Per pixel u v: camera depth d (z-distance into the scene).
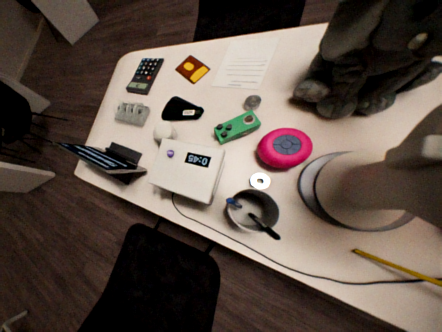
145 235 0.742
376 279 0.255
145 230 0.763
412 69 0.238
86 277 1.366
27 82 2.974
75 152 0.412
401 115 0.285
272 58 0.407
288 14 0.679
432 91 0.275
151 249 0.712
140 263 0.726
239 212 0.357
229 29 0.821
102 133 0.631
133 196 0.497
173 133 0.438
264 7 0.752
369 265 0.262
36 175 1.752
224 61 0.464
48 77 2.622
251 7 0.782
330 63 0.294
